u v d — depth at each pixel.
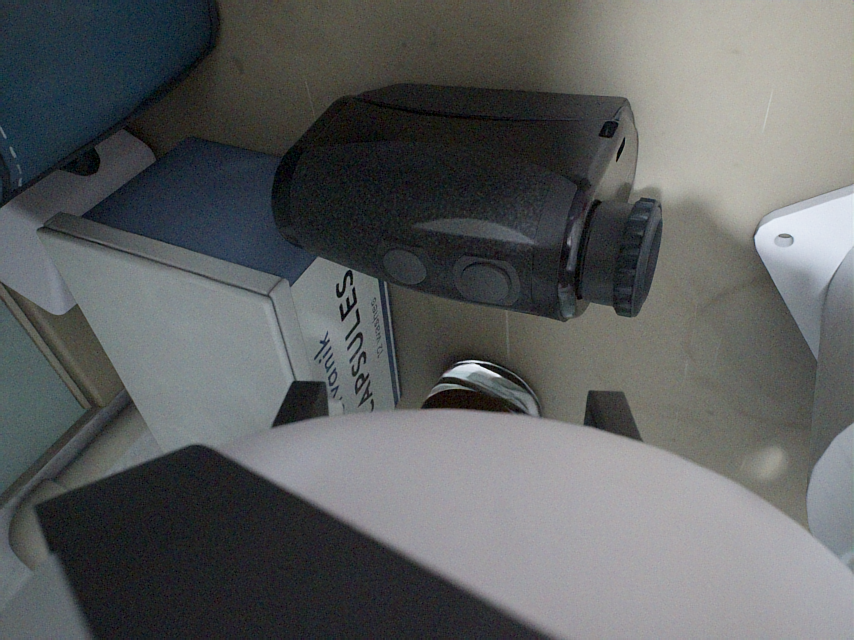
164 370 0.273
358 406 0.304
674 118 0.196
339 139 0.191
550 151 0.167
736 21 0.173
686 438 0.284
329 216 0.181
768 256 0.207
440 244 0.165
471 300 0.175
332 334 0.261
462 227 0.162
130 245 0.232
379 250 0.174
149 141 0.306
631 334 0.259
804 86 0.177
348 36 0.225
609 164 0.164
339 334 0.266
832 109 0.178
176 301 0.231
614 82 0.197
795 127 0.184
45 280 0.293
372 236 0.174
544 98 0.191
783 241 0.205
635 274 0.151
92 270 0.242
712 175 0.203
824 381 0.176
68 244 0.237
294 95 0.252
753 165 0.196
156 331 0.253
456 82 0.219
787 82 0.178
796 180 0.193
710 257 0.222
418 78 0.224
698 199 0.210
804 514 0.284
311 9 0.224
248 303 0.212
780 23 0.170
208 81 0.266
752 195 0.202
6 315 0.381
